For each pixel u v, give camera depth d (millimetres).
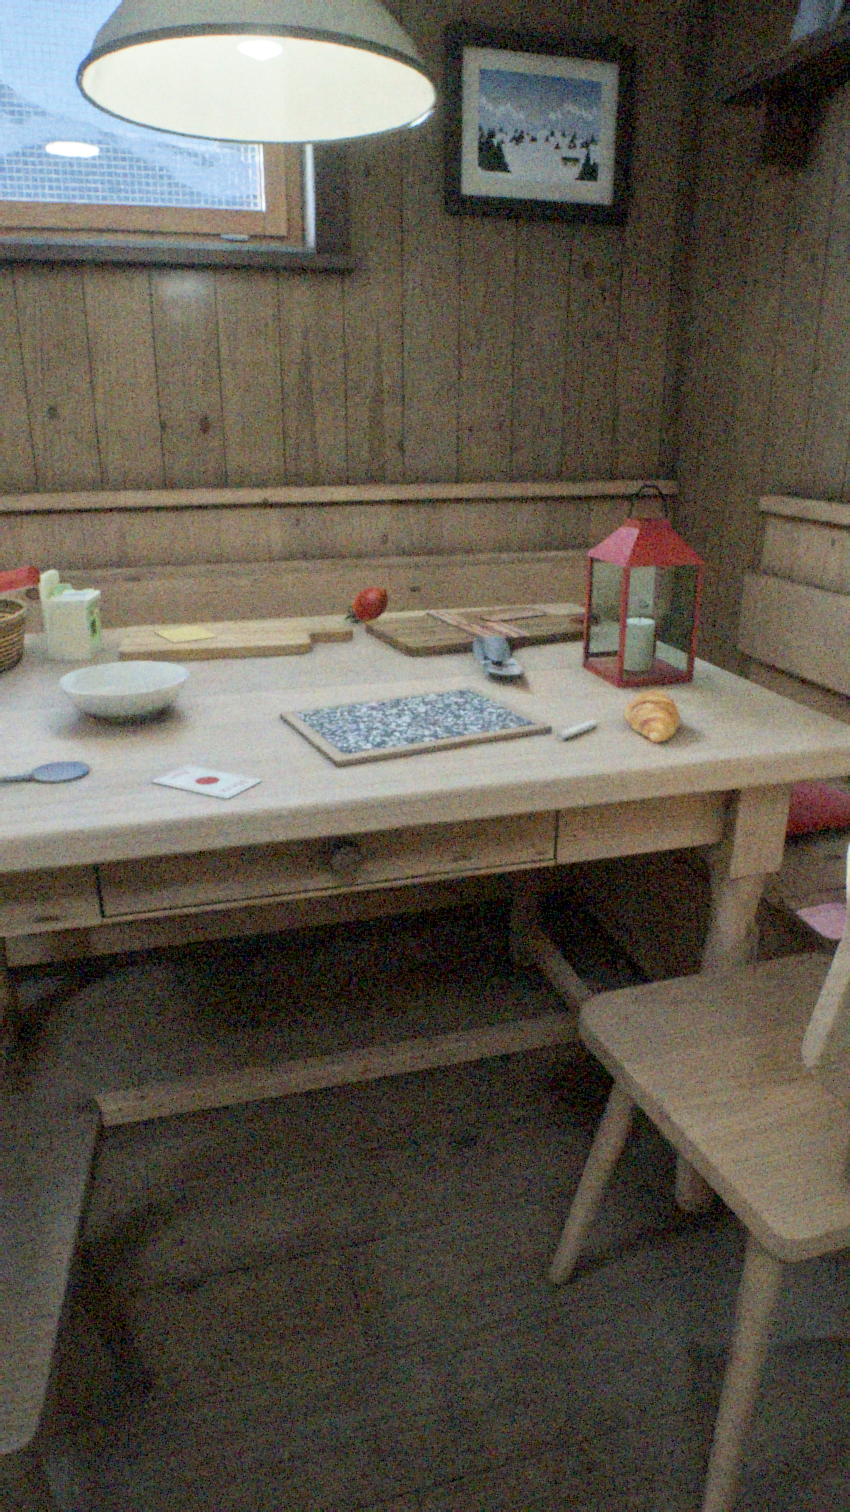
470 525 2338
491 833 1123
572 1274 1326
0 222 1981
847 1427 1112
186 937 2039
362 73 1226
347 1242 1378
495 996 1968
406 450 2259
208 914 2036
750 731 1174
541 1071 1743
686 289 2313
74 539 2096
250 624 1667
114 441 2076
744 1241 1377
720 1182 902
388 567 2268
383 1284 1310
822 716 1233
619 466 2422
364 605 1723
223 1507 1030
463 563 2317
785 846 1591
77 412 2036
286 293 2075
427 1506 1033
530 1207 1441
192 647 1506
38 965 2008
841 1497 1036
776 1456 1081
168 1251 1359
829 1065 777
